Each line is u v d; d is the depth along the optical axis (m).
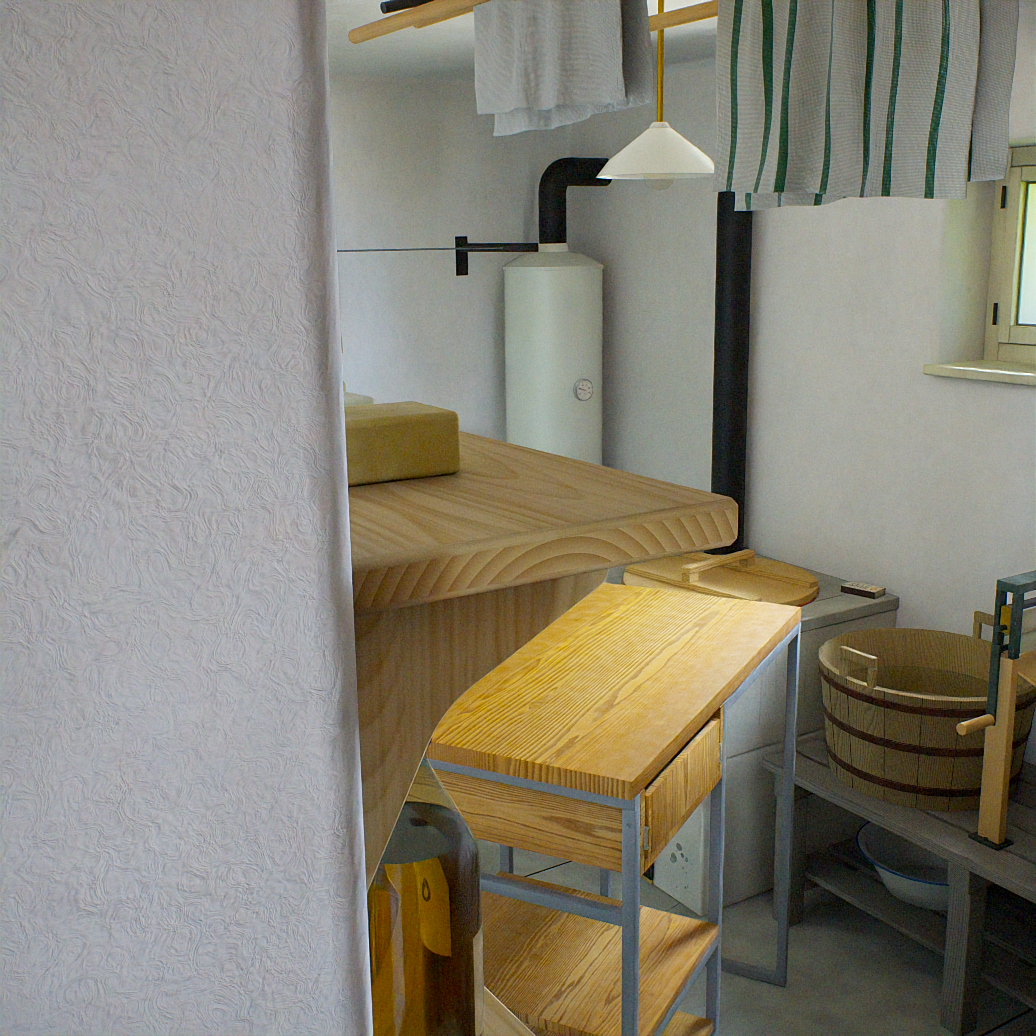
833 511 3.752
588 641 2.638
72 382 0.346
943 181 1.275
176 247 0.355
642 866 2.038
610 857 2.052
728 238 3.809
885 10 1.308
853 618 3.482
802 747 3.365
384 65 3.959
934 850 2.838
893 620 3.590
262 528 0.385
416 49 3.634
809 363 3.755
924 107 1.282
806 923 3.346
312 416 0.388
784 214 3.762
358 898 0.435
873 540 3.632
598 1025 2.168
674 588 3.592
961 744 2.915
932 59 1.270
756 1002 3.006
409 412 0.602
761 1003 3.002
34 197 0.332
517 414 4.439
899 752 2.970
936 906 3.108
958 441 3.330
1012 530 3.223
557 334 4.314
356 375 4.358
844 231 3.570
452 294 4.505
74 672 0.361
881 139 1.334
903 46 1.289
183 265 0.357
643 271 4.375
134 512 0.362
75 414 0.348
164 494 0.366
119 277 0.348
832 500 3.749
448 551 0.472
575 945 2.413
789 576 3.633
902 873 3.081
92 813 0.372
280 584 0.392
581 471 0.616
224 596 0.382
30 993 0.372
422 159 4.343
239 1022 0.413
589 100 1.587
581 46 1.581
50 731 0.361
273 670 0.396
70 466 0.350
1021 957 2.945
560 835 2.090
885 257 3.457
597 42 1.557
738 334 3.870
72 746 0.365
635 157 2.239
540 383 4.360
